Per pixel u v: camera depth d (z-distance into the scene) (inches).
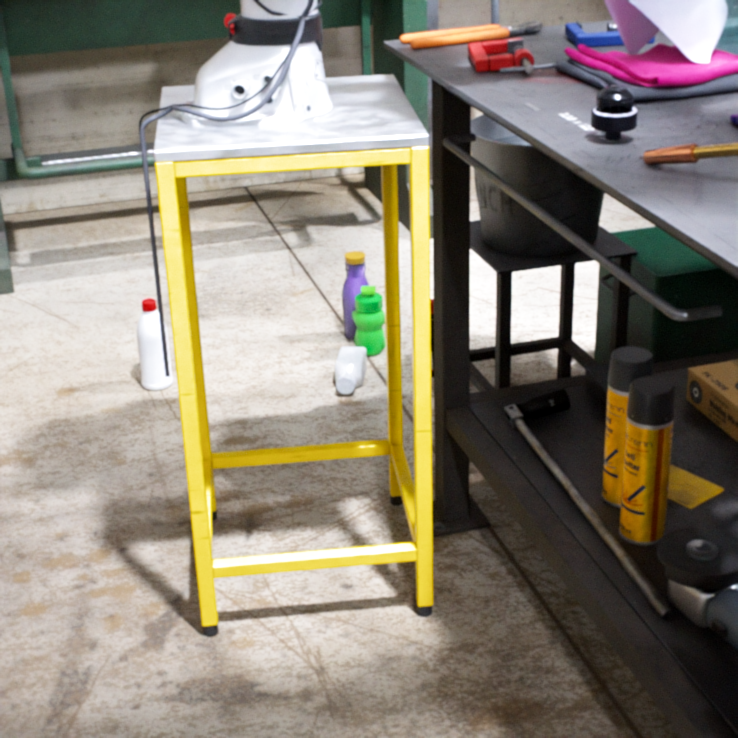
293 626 83.87
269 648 81.90
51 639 83.40
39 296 136.33
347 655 81.03
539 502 78.61
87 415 111.48
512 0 168.12
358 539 92.82
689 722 60.88
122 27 142.30
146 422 109.99
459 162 82.82
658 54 73.70
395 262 88.42
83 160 132.18
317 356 120.86
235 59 73.36
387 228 87.32
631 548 73.84
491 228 96.94
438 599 86.04
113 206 162.64
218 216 157.94
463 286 86.53
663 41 80.06
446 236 84.68
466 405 90.40
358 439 106.19
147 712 76.79
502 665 79.71
